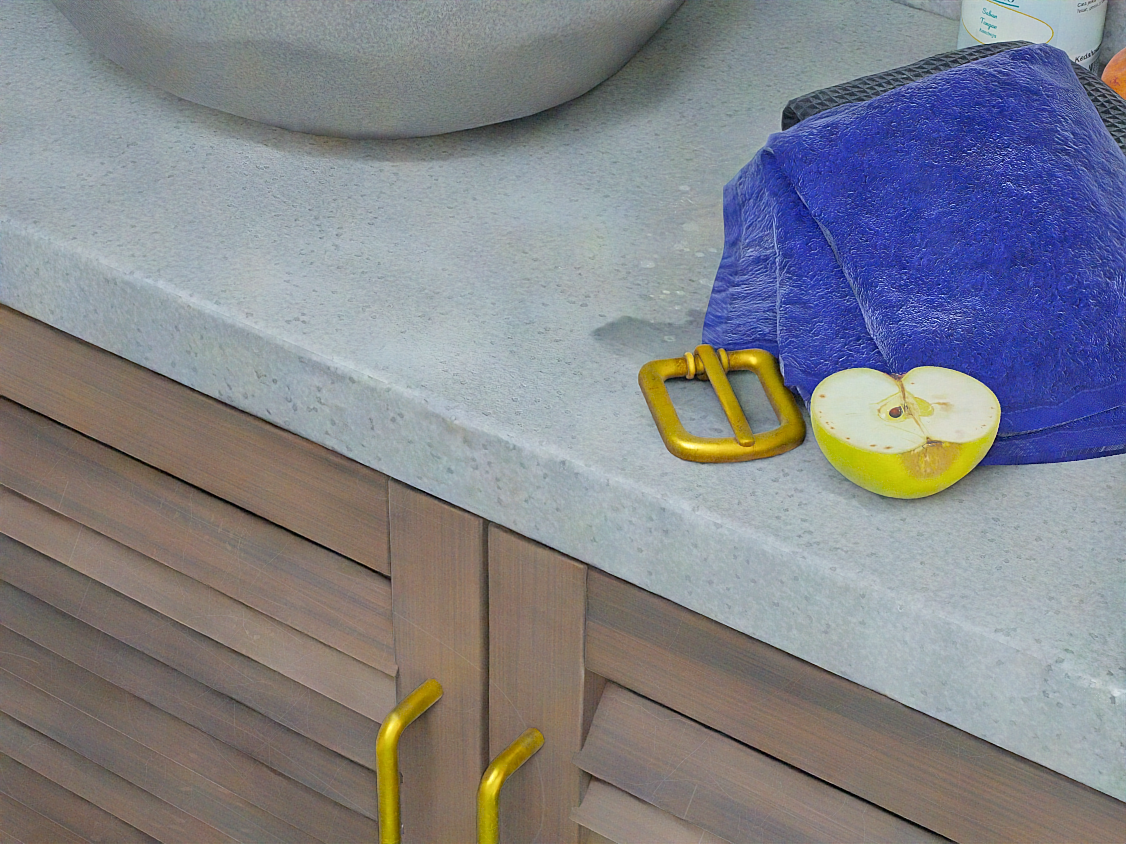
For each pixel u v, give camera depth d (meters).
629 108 1.225
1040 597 0.912
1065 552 0.934
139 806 1.311
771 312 1.051
